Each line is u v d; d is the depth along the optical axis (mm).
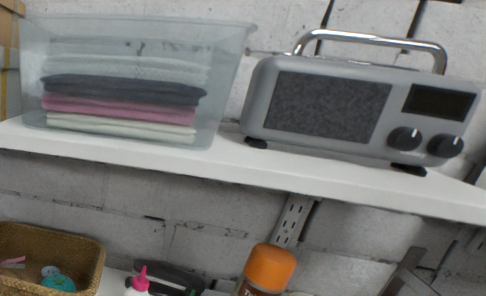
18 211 667
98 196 589
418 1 322
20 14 453
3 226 620
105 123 340
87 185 587
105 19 463
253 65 420
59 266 608
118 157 307
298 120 313
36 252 617
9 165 627
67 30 488
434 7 316
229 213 519
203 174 285
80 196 601
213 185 510
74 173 586
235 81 437
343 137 300
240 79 433
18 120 422
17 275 582
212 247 552
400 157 286
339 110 293
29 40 514
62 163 586
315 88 295
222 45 423
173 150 307
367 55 365
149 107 328
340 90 286
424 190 239
